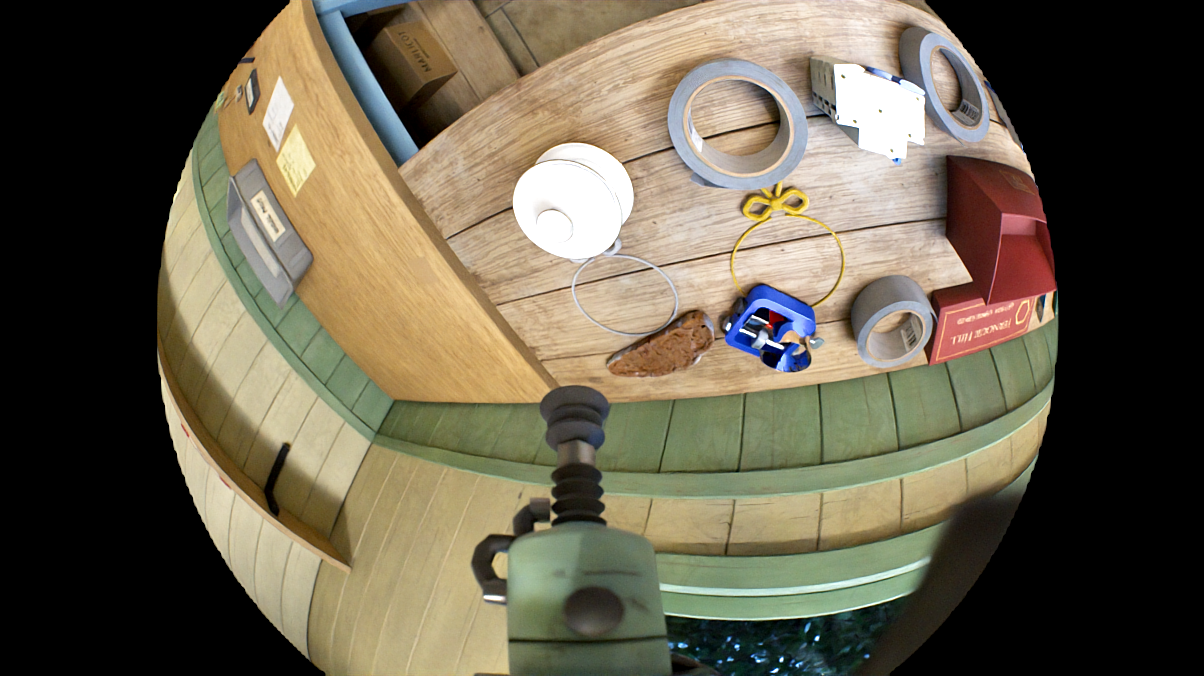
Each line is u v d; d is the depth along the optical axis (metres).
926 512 0.244
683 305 0.437
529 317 0.529
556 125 0.314
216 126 0.299
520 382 0.672
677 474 0.478
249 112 0.294
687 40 0.225
